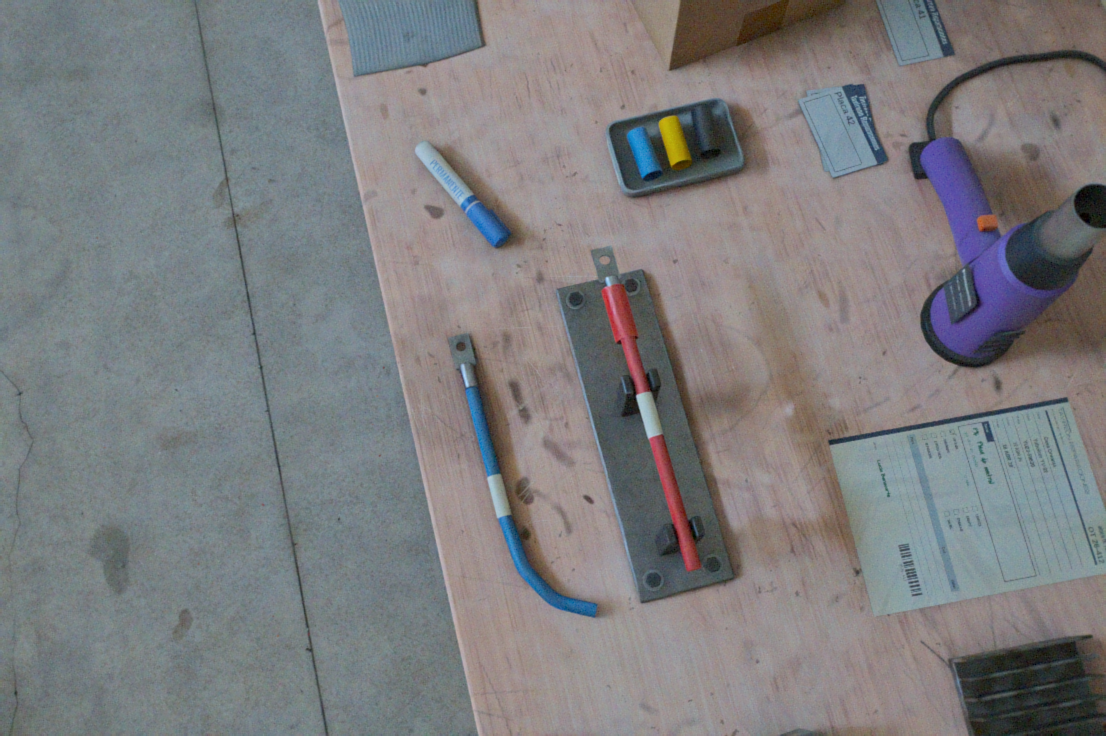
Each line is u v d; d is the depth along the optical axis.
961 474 0.861
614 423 0.872
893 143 0.950
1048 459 0.863
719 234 0.926
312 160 1.957
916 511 0.852
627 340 0.814
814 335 0.898
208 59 2.023
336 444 1.798
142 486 1.782
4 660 1.701
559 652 0.825
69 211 1.933
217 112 1.989
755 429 0.875
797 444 0.870
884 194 0.935
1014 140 0.949
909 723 0.806
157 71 2.017
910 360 0.890
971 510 0.852
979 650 0.821
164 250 1.908
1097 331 0.895
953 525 0.849
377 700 1.675
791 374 0.888
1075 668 0.806
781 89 0.968
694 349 0.896
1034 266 0.730
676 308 0.907
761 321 0.902
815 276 0.914
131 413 1.819
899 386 0.884
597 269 0.840
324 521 1.760
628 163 0.943
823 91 0.965
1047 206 0.930
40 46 2.037
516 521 0.855
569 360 0.894
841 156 0.944
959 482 0.859
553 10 0.996
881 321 0.901
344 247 1.905
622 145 0.949
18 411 1.823
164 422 1.814
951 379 0.885
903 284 0.910
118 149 1.969
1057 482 0.858
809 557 0.843
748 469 0.865
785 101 0.964
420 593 1.723
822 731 0.805
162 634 1.710
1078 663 0.807
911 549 0.843
